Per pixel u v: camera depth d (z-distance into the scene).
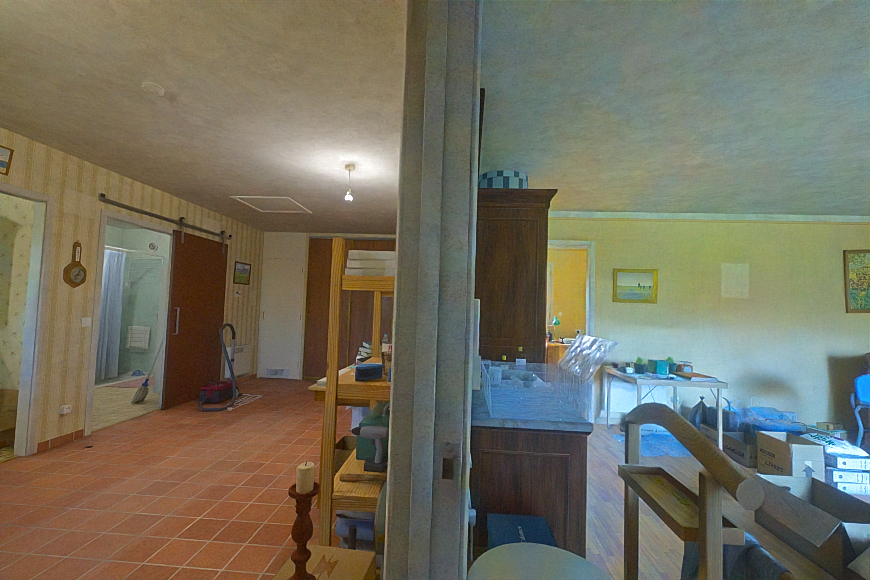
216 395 4.650
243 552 1.932
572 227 4.534
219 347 5.303
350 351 6.365
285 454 3.199
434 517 0.547
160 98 2.294
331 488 1.437
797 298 4.323
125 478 2.681
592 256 4.490
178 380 4.539
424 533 0.535
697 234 4.433
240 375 5.909
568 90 2.071
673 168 3.118
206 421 4.002
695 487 2.836
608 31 1.629
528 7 1.514
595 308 4.469
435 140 0.562
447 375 0.556
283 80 2.066
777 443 2.955
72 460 2.945
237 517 2.243
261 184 3.904
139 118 2.558
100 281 3.558
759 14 1.511
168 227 4.365
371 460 1.678
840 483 2.821
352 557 1.000
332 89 2.137
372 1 1.510
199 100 2.302
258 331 6.426
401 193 0.580
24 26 1.716
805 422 4.252
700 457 0.753
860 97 2.047
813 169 3.043
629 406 4.294
